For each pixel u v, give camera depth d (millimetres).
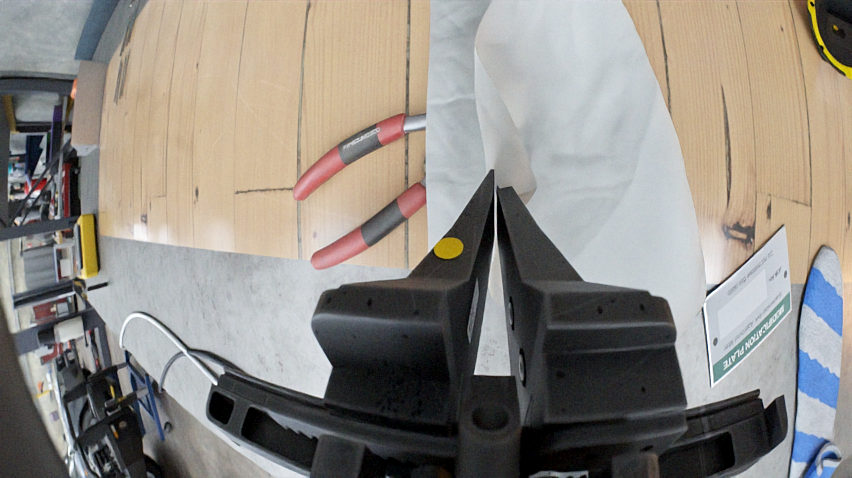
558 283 65
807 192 97
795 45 85
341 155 182
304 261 216
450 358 61
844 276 77
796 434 99
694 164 134
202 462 1933
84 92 340
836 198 80
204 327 270
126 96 327
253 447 65
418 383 63
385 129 173
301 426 59
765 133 111
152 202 294
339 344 61
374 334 56
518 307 79
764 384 121
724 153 126
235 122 228
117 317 409
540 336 53
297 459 66
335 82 195
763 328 119
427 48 175
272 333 234
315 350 221
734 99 118
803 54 82
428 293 55
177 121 261
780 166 108
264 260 229
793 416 106
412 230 189
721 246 132
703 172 133
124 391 2771
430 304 53
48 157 556
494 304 179
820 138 85
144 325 342
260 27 213
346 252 186
